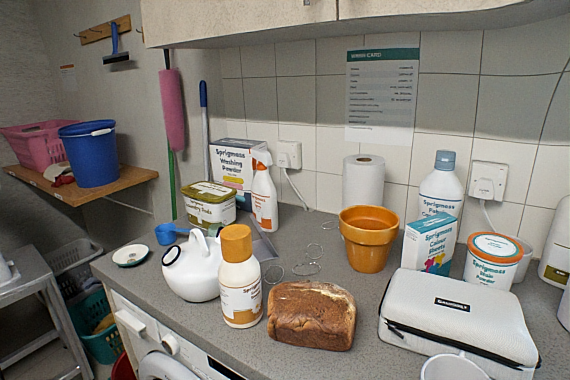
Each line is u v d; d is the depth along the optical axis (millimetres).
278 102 1056
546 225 717
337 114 949
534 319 576
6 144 1903
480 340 452
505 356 435
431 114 802
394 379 486
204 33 748
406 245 666
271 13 632
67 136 1290
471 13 456
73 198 1296
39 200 2112
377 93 862
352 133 938
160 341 797
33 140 1597
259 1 639
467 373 422
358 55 860
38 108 2017
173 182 1457
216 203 934
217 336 596
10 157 1928
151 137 1550
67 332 1333
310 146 1037
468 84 730
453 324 476
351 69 883
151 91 1441
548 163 679
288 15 613
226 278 574
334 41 887
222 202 945
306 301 564
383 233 683
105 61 1481
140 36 1372
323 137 999
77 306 1658
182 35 790
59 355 1628
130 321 825
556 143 662
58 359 1606
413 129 837
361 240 697
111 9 1441
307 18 593
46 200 2154
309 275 757
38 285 1214
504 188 726
